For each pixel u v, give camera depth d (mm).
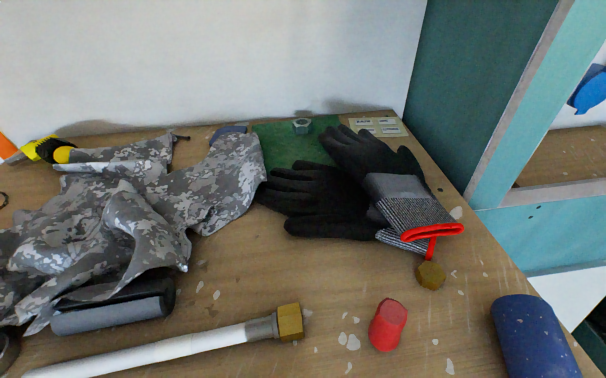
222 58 470
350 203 328
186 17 423
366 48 493
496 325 230
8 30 402
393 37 487
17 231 305
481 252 305
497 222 455
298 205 330
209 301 268
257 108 541
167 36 436
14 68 436
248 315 257
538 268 612
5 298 240
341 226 307
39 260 262
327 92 540
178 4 410
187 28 433
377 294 270
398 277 284
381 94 559
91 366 214
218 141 479
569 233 519
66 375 211
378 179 315
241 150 453
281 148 469
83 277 246
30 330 232
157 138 479
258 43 462
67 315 229
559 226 495
